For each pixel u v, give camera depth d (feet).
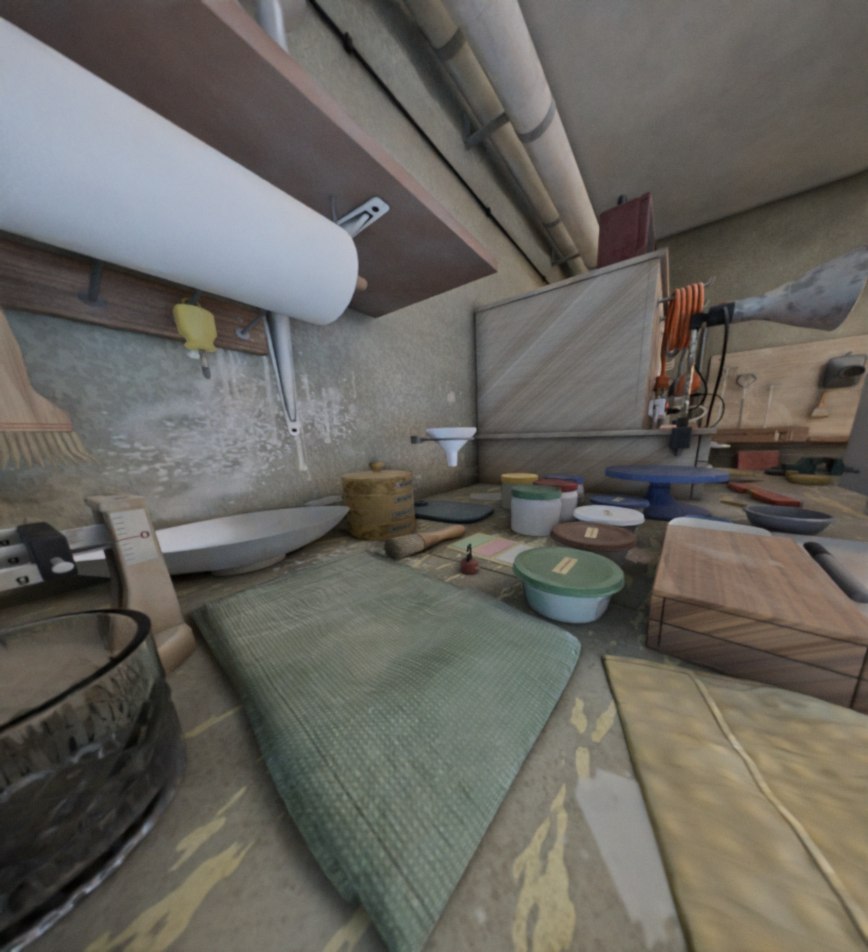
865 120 3.851
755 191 4.953
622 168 4.461
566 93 3.463
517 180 2.831
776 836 0.337
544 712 0.499
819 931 0.276
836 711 0.485
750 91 3.489
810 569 0.688
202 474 1.248
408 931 0.280
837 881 0.303
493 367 2.711
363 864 0.320
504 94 1.851
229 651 0.638
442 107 2.129
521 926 0.290
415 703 0.492
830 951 0.266
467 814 0.362
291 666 0.595
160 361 1.112
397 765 0.409
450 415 2.585
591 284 2.145
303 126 0.697
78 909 0.308
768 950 0.269
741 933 0.278
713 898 0.299
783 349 5.435
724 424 6.110
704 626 0.583
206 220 0.570
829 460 2.903
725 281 5.713
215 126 0.692
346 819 0.355
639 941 0.280
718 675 0.574
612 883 0.316
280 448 1.486
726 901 0.297
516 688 0.533
